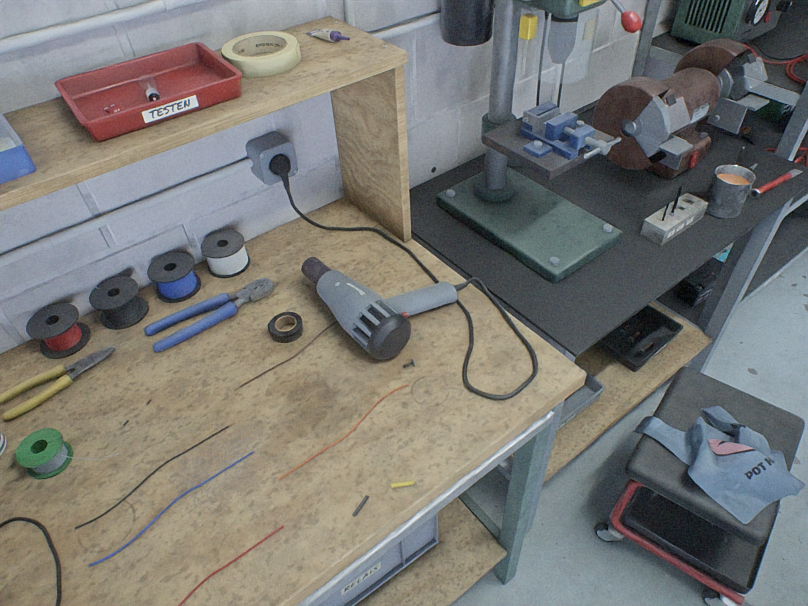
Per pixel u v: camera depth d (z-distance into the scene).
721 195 1.194
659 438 1.301
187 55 0.852
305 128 1.095
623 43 1.565
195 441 0.825
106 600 0.678
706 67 1.328
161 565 0.703
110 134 0.713
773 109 2.026
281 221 1.181
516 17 1.006
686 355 1.679
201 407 0.866
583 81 1.548
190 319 0.998
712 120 1.366
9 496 0.777
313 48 0.894
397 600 1.282
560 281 1.111
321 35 0.910
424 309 0.956
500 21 1.012
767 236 1.443
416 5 1.097
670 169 1.305
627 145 1.249
